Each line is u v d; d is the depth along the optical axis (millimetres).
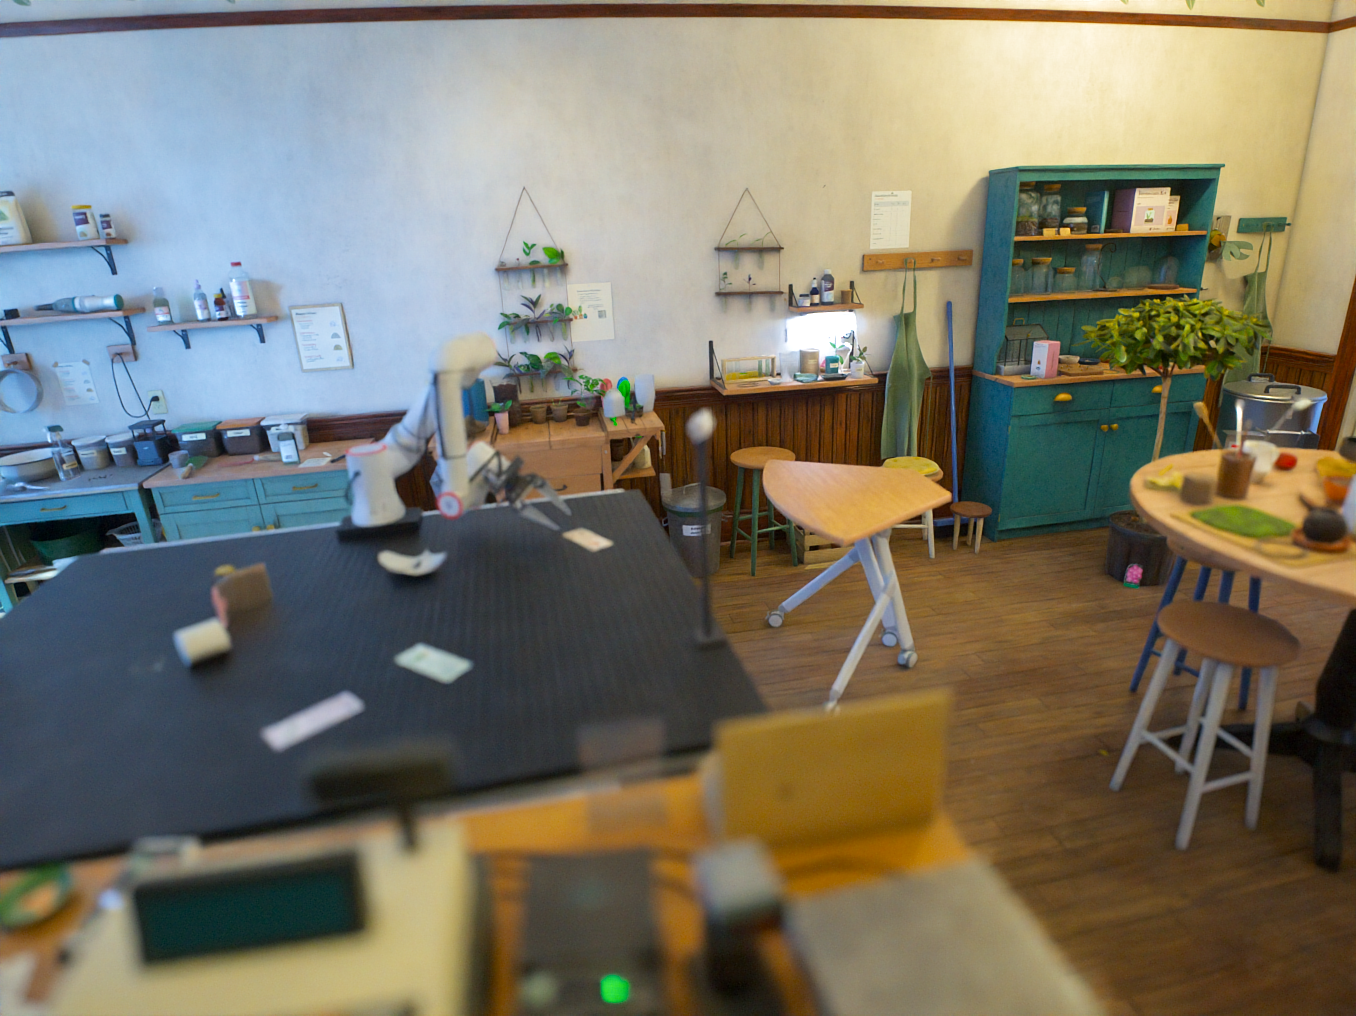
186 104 3045
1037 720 2567
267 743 1243
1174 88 3747
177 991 589
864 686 2816
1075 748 2418
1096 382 3769
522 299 3555
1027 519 3979
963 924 739
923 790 939
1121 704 2624
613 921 694
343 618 1662
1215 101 3808
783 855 928
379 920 648
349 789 679
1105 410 3835
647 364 3767
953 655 2987
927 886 786
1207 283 4162
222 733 1273
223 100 3065
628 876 745
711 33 3304
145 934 600
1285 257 4194
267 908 614
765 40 3351
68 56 2911
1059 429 3834
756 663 3005
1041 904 1864
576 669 1423
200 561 2013
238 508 3200
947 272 3875
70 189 3071
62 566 3165
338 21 3037
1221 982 1631
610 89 3312
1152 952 1715
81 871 940
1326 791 1995
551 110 3300
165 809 1097
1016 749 2432
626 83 3315
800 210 3638
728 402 3892
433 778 690
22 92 2923
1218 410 4454
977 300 3956
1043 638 3071
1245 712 2536
